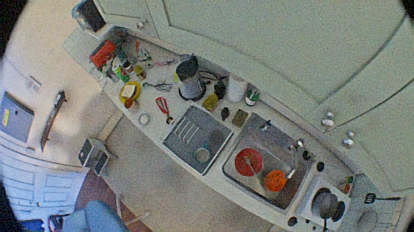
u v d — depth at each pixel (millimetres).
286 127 804
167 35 335
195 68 683
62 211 919
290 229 590
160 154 1646
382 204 239
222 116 753
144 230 1297
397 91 61
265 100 835
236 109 845
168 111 838
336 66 142
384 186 155
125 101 791
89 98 1150
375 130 134
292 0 112
